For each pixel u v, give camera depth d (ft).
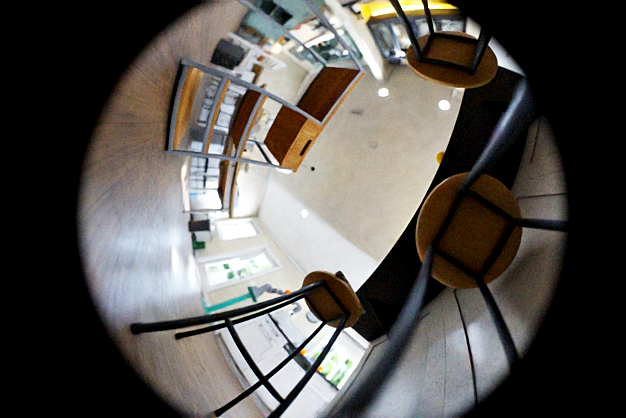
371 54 4.042
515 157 0.635
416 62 0.730
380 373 0.167
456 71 0.509
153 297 0.579
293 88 10.217
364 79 6.727
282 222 13.346
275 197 13.937
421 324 1.310
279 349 4.136
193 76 0.873
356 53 4.891
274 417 0.268
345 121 8.194
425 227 1.004
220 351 2.788
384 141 6.766
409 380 0.601
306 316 7.945
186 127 1.811
